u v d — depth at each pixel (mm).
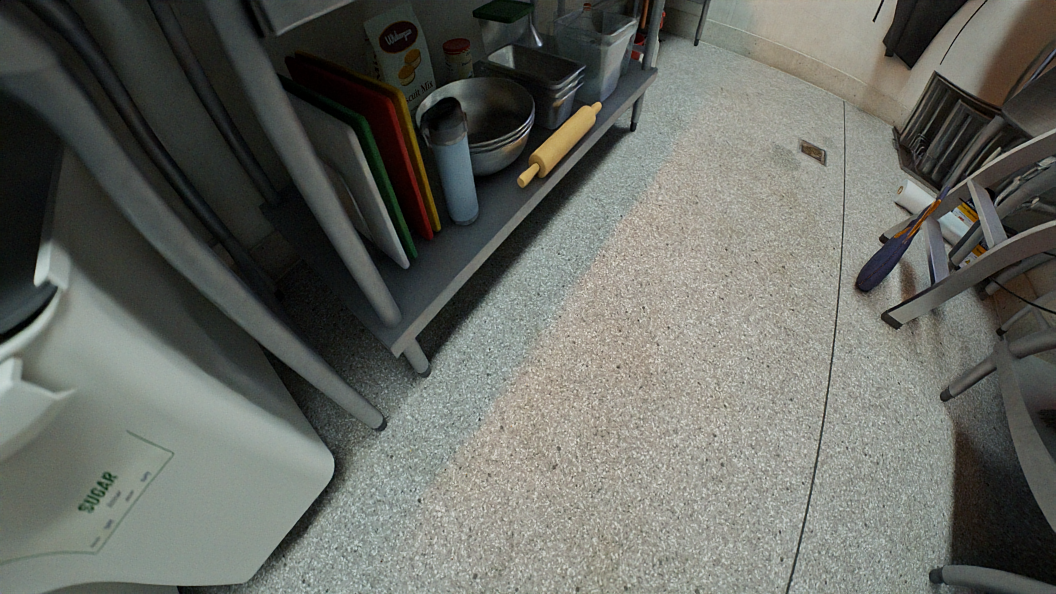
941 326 883
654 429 775
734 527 655
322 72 593
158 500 322
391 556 647
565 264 1052
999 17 981
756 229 1123
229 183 816
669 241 1096
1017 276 848
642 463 736
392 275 720
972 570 438
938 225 872
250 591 597
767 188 1246
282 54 787
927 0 1060
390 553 650
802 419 767
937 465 659
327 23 844
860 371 824
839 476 688
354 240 480
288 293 1019
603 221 1152
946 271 764
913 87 1397
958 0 998
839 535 621
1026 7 945
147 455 294
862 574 570
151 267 438
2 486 179
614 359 875
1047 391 476
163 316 373
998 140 955
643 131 1461
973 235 870
